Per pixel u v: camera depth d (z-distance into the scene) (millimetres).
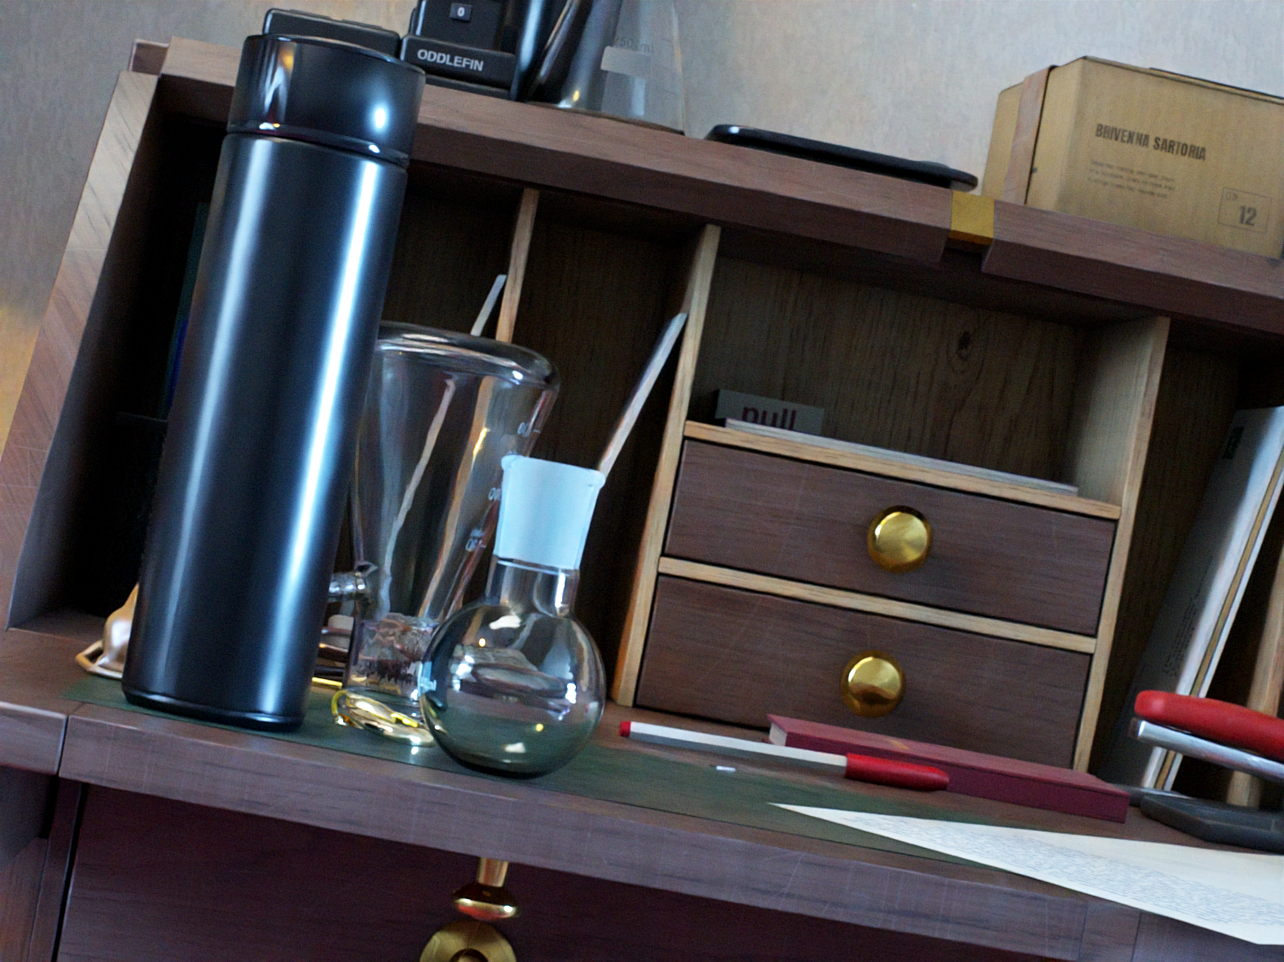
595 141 1503
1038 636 1586
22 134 1758
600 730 1359
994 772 1386
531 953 1301
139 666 1038
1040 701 1586
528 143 1493
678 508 1571
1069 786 1388
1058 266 1521
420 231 1728
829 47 1795
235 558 1028
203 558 1029
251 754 971
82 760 967
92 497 1546
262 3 1769
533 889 1301
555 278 1734
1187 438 1762
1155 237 1533
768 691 1575
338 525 1055
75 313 1375
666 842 981
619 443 1578
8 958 1283
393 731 1085
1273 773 1546
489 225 1731
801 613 1576
